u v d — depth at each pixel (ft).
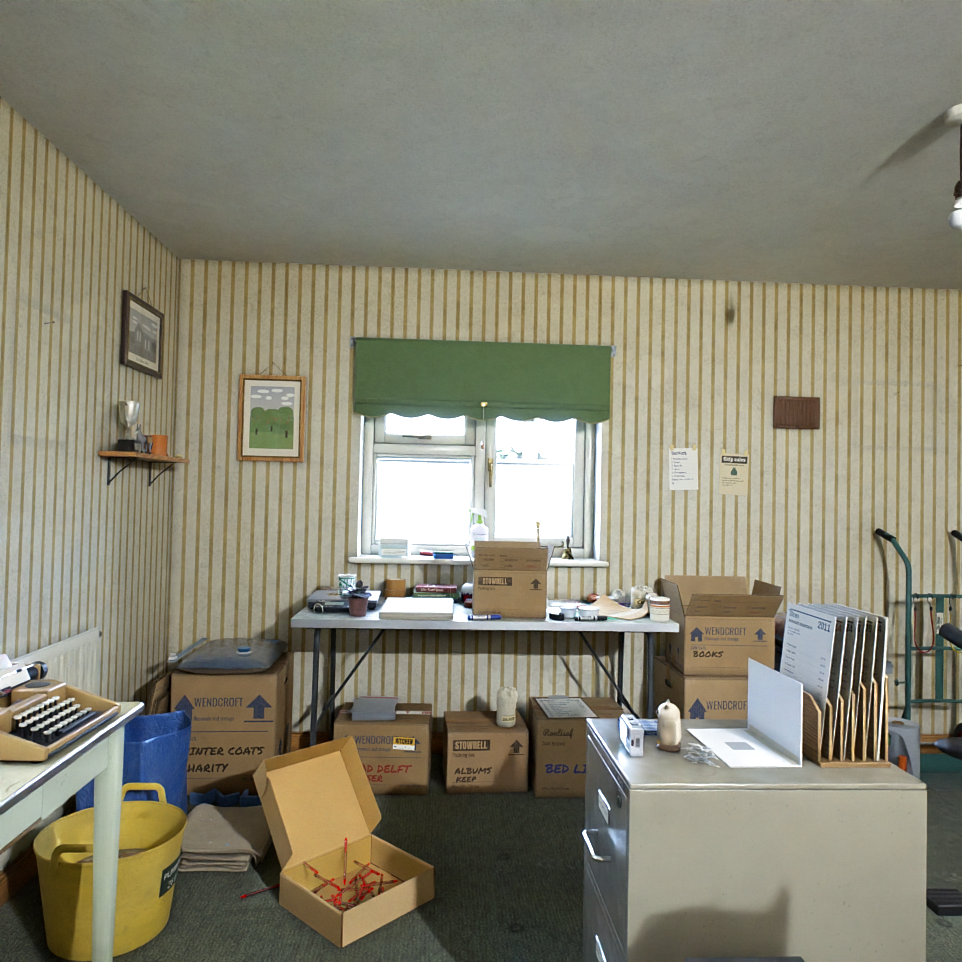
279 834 7.411
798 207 9.126
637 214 9.466
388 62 6.249
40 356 7.732
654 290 12.140
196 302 11.708
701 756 5.000
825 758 5.017
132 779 7.824
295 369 11.772
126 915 6.460
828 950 4.626
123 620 9.937
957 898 5.105
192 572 11.604
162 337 10.880
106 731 5.112
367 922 6.872
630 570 12.006
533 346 11.820
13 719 4.703
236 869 7.957
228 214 9.780
